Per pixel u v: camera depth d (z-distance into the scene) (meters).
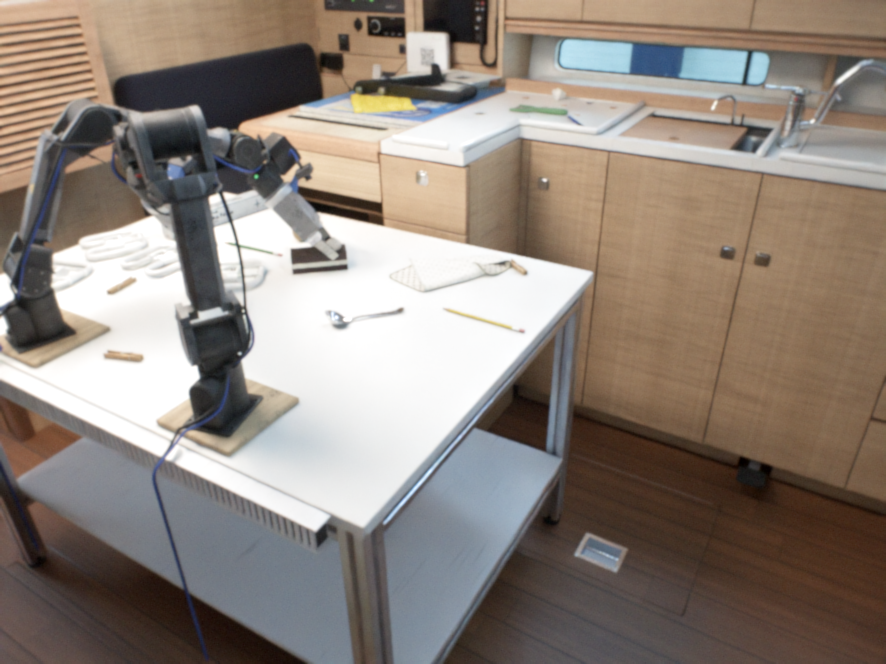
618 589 1.611
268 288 1.413
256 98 2.469
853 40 1.756
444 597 1.319
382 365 1.156
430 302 1.352
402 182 1.715
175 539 1.452
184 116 0.841
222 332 0.954
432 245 1.600
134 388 1.103
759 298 1.676
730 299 1.715
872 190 1.451
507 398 2.221
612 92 2.041
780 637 1.493
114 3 2.016
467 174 1.616
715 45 1.935
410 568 1.381
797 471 1.821
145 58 2.148
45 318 1.194
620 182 1.733
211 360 0.963
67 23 1.771
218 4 2.330
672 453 2.032
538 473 1.621
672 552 1.706
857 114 1.742
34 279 1.149
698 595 1.593
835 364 1.648
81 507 1.535
